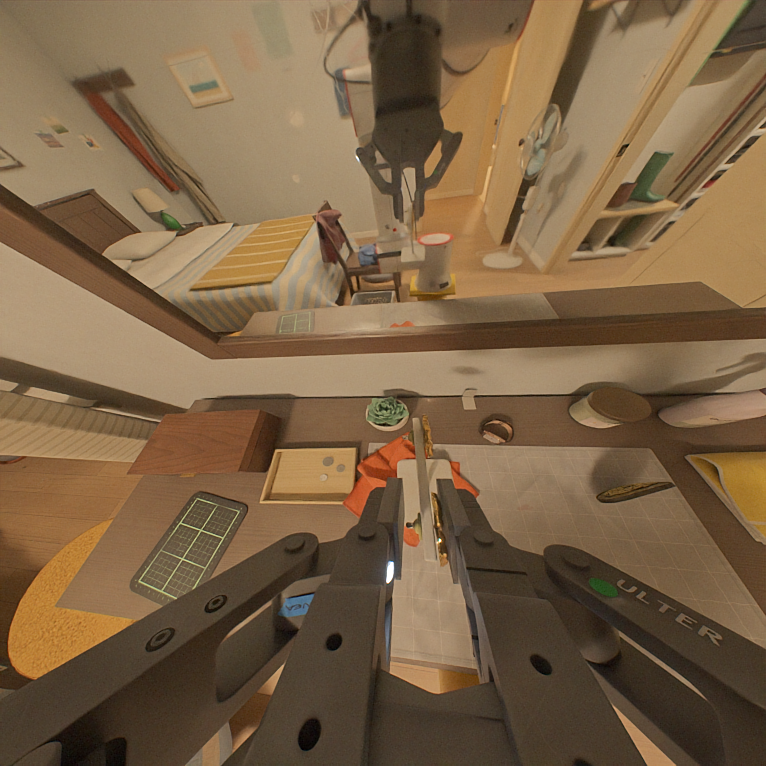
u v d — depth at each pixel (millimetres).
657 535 325
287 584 52
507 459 415
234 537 393
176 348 371
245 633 53
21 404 440
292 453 473
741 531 317
